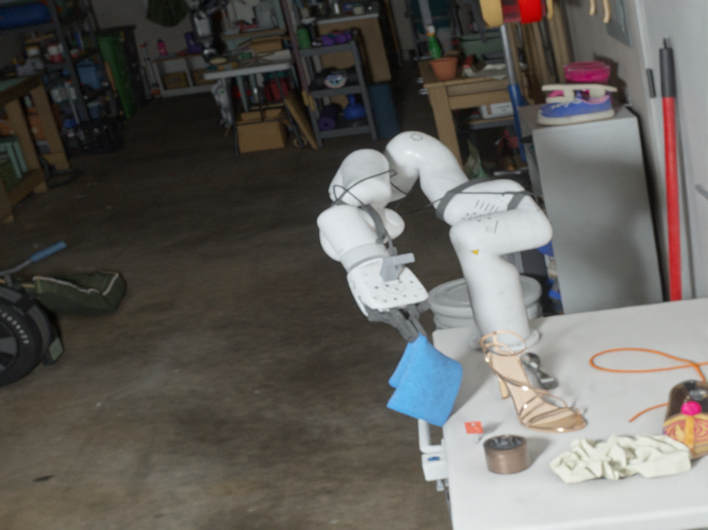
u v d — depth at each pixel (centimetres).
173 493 366.4
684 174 305.8
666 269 364.1
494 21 367.2
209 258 617.5
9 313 460.3
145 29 1242.5
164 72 1252.4
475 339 244.0
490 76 560.8
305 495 353.7
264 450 387.6
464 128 663.8
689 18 261.1
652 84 318.3
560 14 450.0
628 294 366.8
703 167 281.4
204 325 516.2
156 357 485.8
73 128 957.0
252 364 463.6
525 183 417.3
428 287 524.2
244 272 584.6
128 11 1235.1
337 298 526.8
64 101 988.4
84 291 519.4
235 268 593.4
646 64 318.2
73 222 739.7
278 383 441.3
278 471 371.5
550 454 192.9
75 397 455.1
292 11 934.9
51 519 359.9
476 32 687.5
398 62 1203.0
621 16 339.2
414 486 349.9
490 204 237.8
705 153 276.0
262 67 833.3
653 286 365.6
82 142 968.5
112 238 686.6
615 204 355.2
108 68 1082.4
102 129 948.7
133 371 473.8
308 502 349.2
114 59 1100.3
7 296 472.7
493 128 841.3
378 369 441.2
